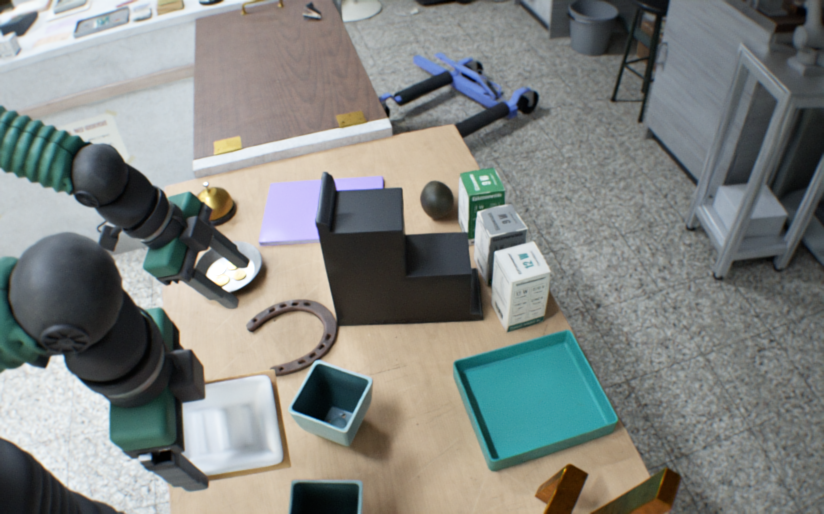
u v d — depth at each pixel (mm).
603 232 2351
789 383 1823
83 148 644
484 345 953
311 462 831
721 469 1649
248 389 589
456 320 983
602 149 2717
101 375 374
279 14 1802
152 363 410
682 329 2010
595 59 3297
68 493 1077
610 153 2694
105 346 366
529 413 863
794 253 2218
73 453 1791
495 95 2851
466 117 2933
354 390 851
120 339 382
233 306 841
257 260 1085
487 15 3731
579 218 2412
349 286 920
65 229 2255
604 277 2193
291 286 1058
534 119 2899
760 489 1589
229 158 1294
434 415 874
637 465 796
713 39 2073
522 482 794
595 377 859
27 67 1775
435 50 3424
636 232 2342
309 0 1863
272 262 1100
